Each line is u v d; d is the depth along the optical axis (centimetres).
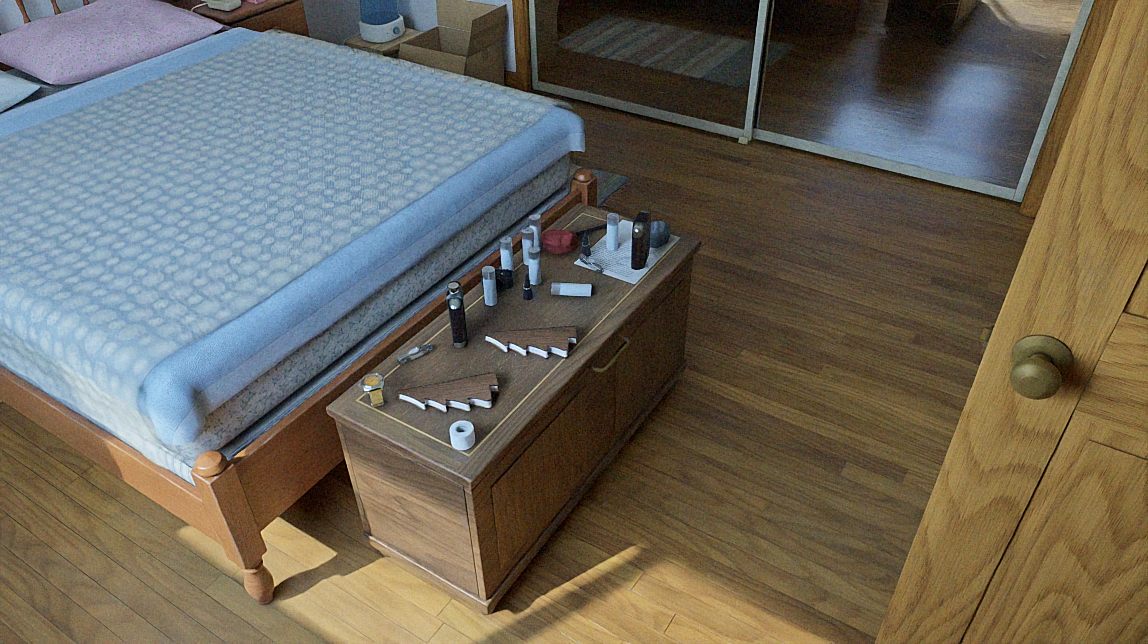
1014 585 122.3
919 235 299.1
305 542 198.3
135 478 181.3
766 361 246.7
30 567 194.2
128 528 202.5
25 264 176.0
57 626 181.9
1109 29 80.0
